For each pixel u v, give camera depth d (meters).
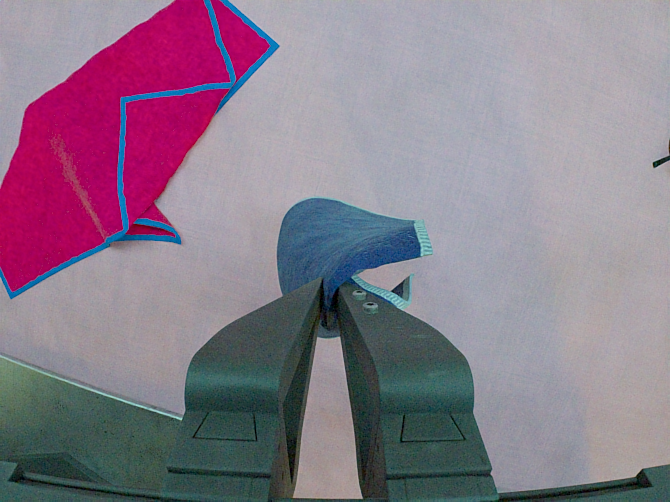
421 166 0.341
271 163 0.344
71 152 0.328
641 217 0.341
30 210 0.349
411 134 0.338
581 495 0.057
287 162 0.343
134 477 0.372
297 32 0.330
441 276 0.352
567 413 0.364
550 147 0.336
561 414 0.364
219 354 0.074
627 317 0.352
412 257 0.125
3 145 0.346
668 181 0.336
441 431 0.066
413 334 0.085
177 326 0.362
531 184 0.340
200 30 0.328
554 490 0.059
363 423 0.100
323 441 0.372
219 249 0.353
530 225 0.344
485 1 0.322
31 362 0.371
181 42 0.329
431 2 0.324
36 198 0.348
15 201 0.344
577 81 0.328
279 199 0.347
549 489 0.059
